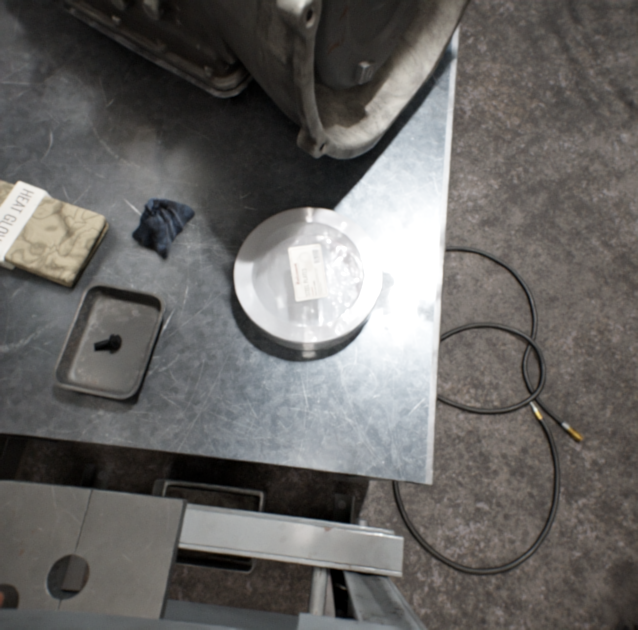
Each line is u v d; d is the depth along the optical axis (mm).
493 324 1739
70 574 1514
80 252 810
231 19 629
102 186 885
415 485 1596
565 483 1602
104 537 660
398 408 772
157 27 833
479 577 1522
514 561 1523
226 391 778
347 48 688
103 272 837
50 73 954
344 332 759
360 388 781
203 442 755
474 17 2161
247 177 893
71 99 938
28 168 894
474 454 1626
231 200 879
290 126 925
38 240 815
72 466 1609
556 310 1774
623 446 1638
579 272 1817
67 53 968
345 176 894
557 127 2000
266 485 1593
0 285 829
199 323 811
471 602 1502
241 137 917
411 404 774
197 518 690
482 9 2173
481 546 1546
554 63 2091
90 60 964
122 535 660
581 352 1729
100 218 828
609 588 1520
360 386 782
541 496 1590
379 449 754
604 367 1714
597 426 1656
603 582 1524
